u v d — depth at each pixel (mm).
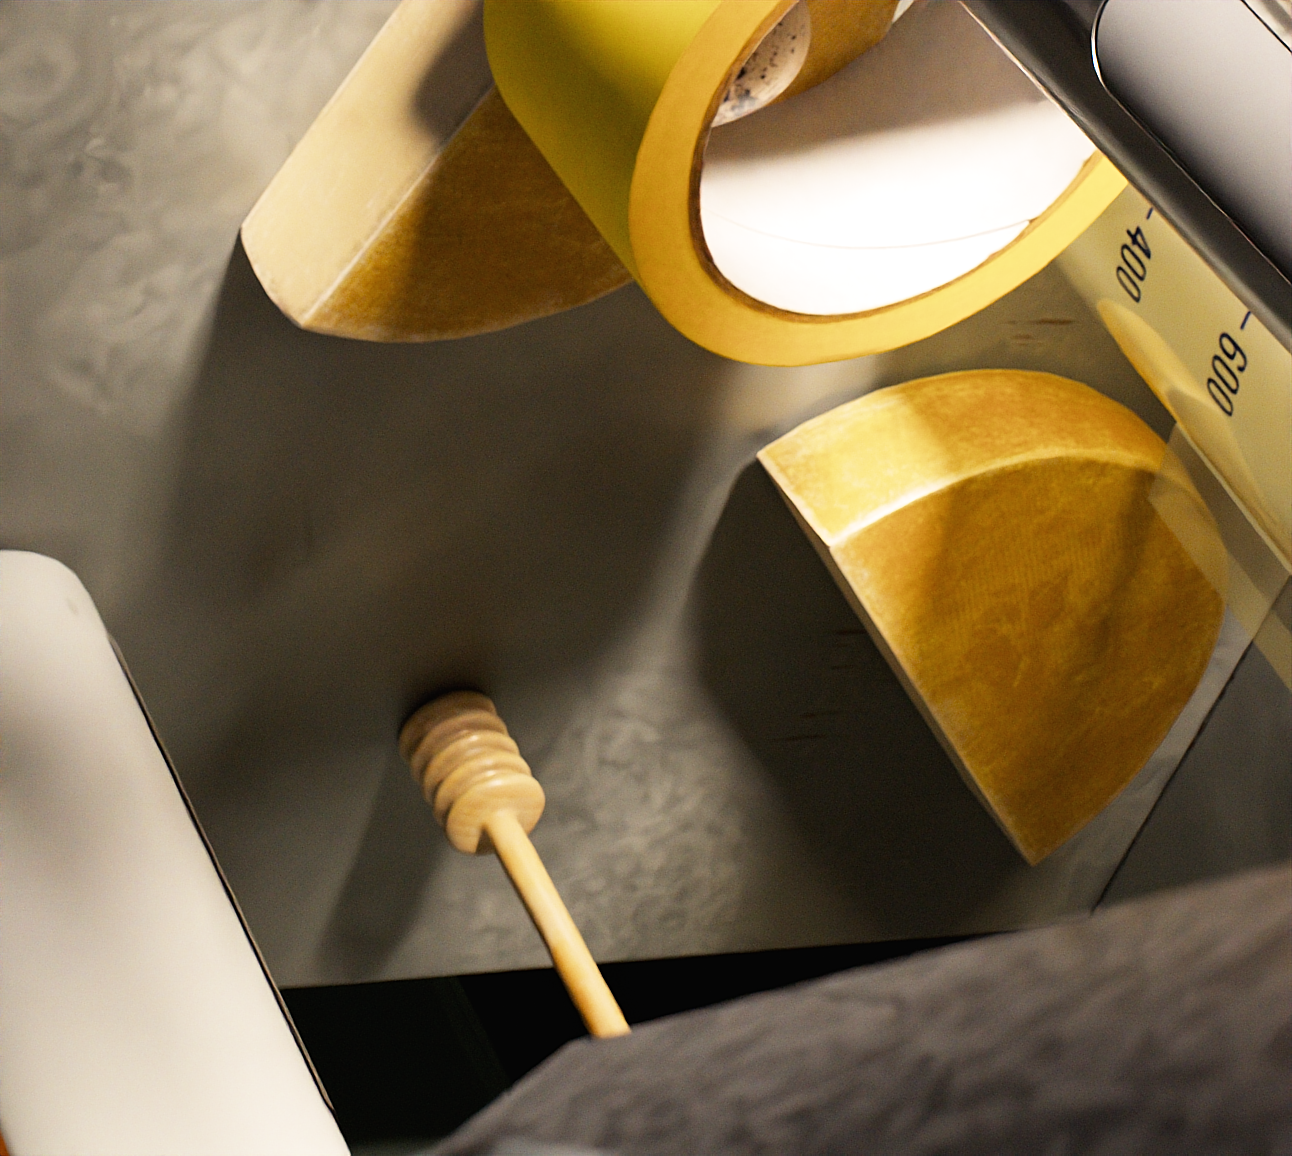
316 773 681
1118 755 734
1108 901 810
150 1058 525
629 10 507
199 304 599
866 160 573
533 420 647
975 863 786
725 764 730
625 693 704
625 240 518
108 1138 514
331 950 715
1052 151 556
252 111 578
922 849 775
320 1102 533
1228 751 780
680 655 703
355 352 620
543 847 722
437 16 570
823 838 758
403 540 652
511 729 696
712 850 745
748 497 683
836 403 677
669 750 720
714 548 688
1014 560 678
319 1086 549
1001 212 557
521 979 1157
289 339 612
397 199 565
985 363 688
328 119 583
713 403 664
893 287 552
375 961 723
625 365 648
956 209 561
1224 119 299
